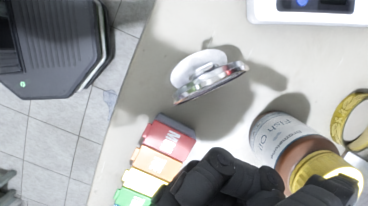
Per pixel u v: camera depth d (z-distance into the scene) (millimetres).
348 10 148
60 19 637
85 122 1055
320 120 219
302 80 197
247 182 84
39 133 1047
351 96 206
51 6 615
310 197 65
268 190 85
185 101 173
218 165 80
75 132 1072
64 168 1156
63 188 1214
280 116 185
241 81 193
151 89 187
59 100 988
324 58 190
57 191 1219
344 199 66
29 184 1176
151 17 163
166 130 179
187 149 189
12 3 592
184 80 186
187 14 163
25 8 604
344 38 182
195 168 77
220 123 209
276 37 178
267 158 165
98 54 715
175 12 161
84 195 1251
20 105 970
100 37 747
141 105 193
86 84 883
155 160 190
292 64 190
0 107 959
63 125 1047
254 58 184
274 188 87
